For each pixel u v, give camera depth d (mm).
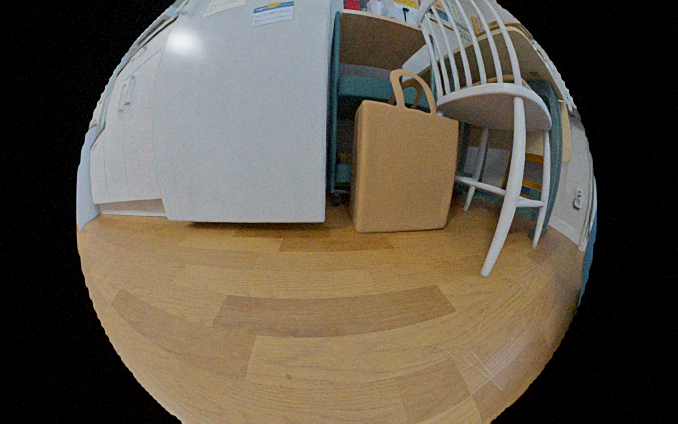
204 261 286
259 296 228
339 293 248
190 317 161
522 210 432
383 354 151
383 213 428
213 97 267
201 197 352
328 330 185
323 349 159
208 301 198
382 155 368
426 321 189
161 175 310
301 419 77
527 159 612
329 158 876
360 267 311
